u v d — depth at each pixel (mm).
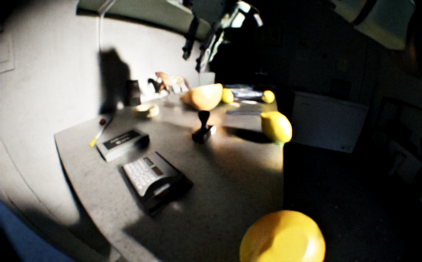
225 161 216
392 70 923
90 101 399
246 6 203
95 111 427
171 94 826
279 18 1871
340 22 1376
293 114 1790
